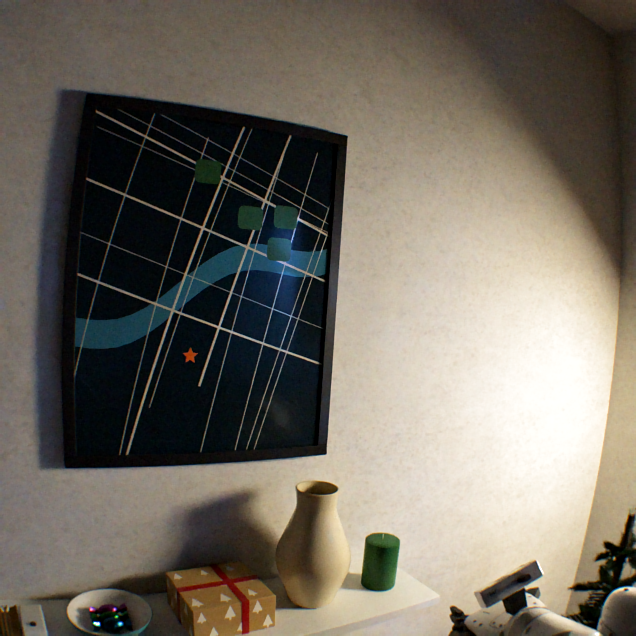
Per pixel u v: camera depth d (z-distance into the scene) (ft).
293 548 2.540
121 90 2.305
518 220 3.633
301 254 2.783
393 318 3.156
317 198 2.803
